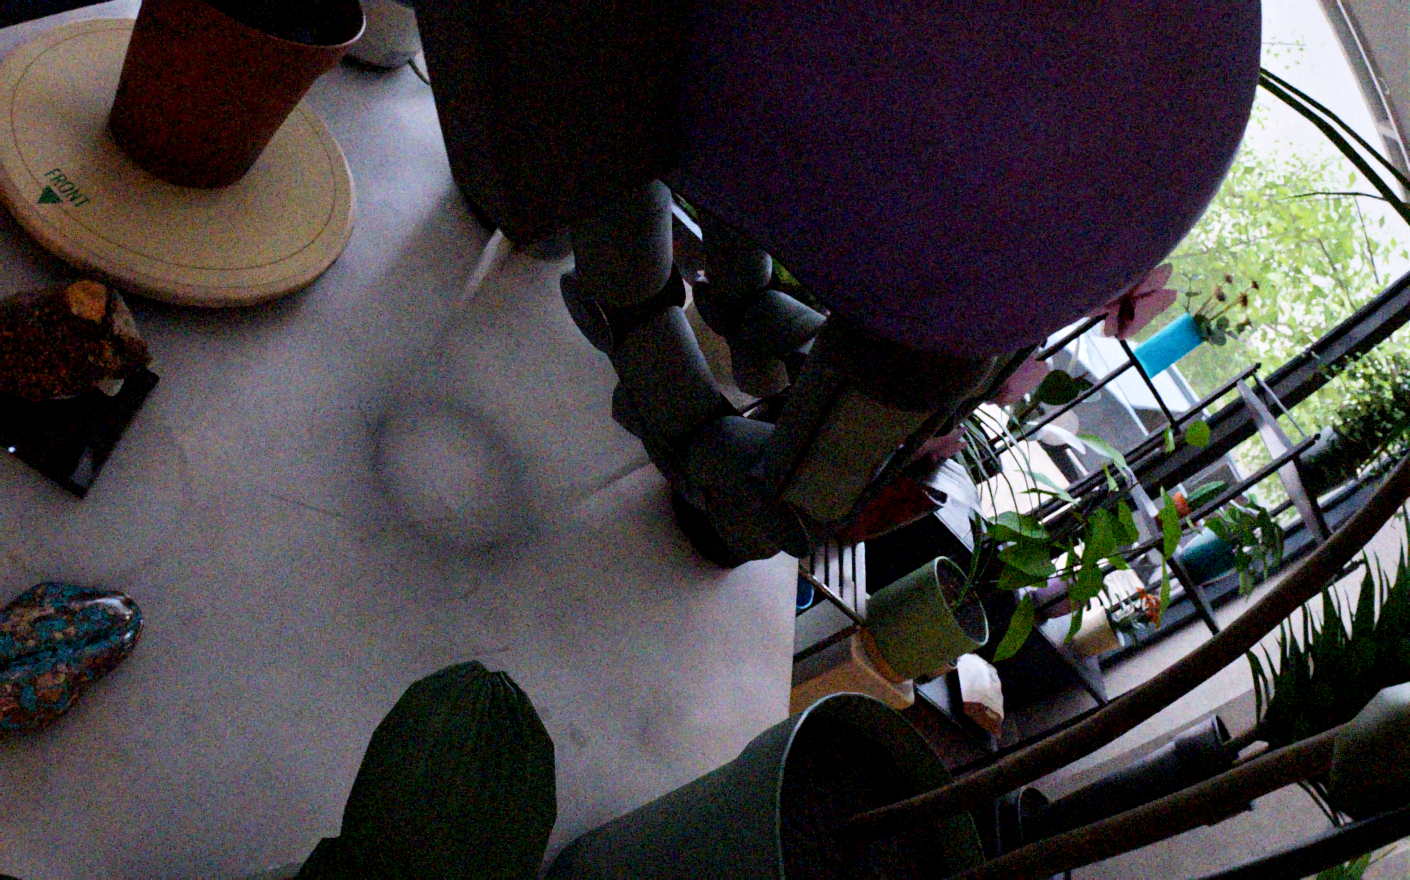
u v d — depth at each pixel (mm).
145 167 349
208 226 370
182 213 360
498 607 419
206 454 332
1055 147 53
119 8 423
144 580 275
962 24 51
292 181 441
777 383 194
